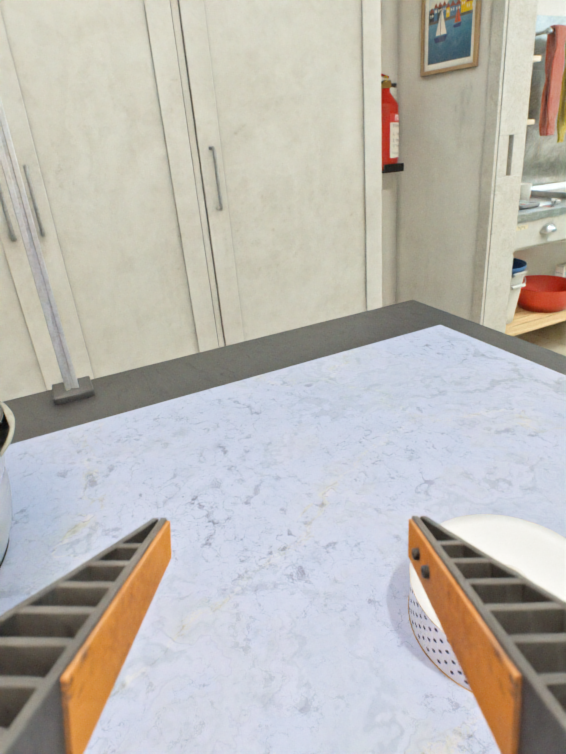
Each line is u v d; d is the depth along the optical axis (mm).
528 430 611
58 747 74
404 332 931
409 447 599
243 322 1616
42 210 1258
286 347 910
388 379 762
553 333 2955
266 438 641
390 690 341
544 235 2232
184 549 477
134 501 547
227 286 1542
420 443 604
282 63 1386
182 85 1298
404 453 589
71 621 93
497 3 1608
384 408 686
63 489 576
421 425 640
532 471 540
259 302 1616
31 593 441
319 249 1641
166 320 1505
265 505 525
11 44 1118
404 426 641
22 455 649
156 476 586
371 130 1563
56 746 73
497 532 411
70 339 1398
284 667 363
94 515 531
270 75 1383
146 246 1405
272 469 581
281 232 1563
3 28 1097
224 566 454
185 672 365
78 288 1367
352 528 485
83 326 1408
